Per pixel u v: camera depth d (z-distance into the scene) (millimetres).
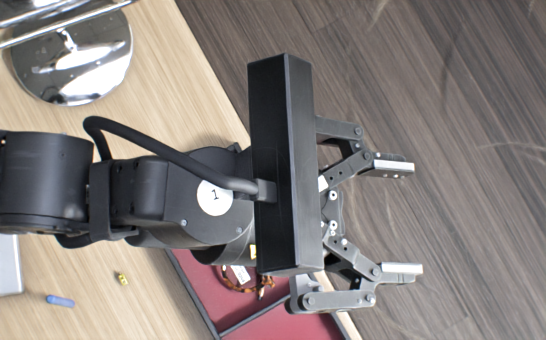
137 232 750
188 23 2120
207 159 707
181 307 1299
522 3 2123
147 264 1307
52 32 1330
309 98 699
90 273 1306
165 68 1340
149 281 1304
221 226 707
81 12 1336
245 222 716
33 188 710
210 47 2114
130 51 1334
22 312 1299
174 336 1295
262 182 667
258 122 693
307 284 815
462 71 2105
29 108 1334
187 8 2125
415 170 2078
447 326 2037
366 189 2074
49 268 1307
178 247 743
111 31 1334
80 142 725
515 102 2096
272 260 671
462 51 2110
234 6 2125
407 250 2058
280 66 689
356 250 827
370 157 858
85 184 729
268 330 1289
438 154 2082
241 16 2122
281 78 687
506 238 2060
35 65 1328
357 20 2119
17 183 713
